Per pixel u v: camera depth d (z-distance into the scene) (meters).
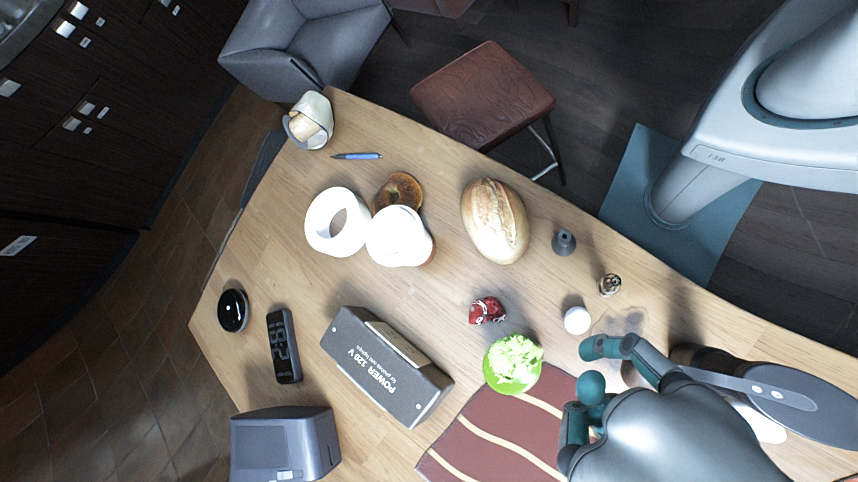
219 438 1.808
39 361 2.608
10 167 1.972
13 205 2.052
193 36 2.148
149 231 2.630
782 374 0.274
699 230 0.965
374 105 0.737
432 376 0.503
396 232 0.506
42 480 2.196
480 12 1.871
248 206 0.810
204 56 2.251
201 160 2.553
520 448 0.479
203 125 2.579
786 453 0.383
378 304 0.621
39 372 2.565
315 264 0.689
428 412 0.491
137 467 1.974
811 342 0.395
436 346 0.568
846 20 0.406
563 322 0.509
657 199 0.954
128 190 2.321
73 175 2.102
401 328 0.596
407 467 0.530
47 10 1.798
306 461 0.478
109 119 2.068
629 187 1.083
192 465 1.831
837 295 1.052
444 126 0.973
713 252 0.936
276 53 1.326
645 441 0.153
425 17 2.013
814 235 1.098
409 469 0.528
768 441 0.364
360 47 1.587
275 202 0.774
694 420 0.150
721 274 1.149
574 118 1.516
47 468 2.217
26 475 2.252
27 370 2.612
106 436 2.141
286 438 0.487
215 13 2.175
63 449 2.228
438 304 0.584
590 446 0.177
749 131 0.477
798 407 0.269
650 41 1.462
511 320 0.538
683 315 0.443
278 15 1.570
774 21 0.511
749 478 0.134
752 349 0.406
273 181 0.795
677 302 0.450
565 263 0.529
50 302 2.472
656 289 0.467
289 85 1.504
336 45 1.531
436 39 1.923
